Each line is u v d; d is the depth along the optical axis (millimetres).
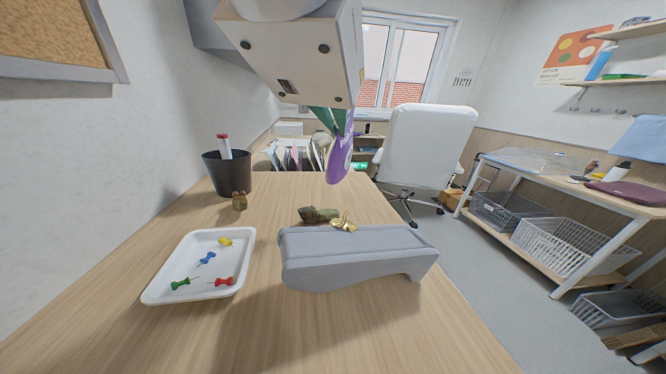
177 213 330
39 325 169
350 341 170
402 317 191
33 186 177
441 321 190
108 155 245
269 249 265
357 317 189
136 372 144
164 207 344
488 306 1088
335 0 102
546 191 1573
